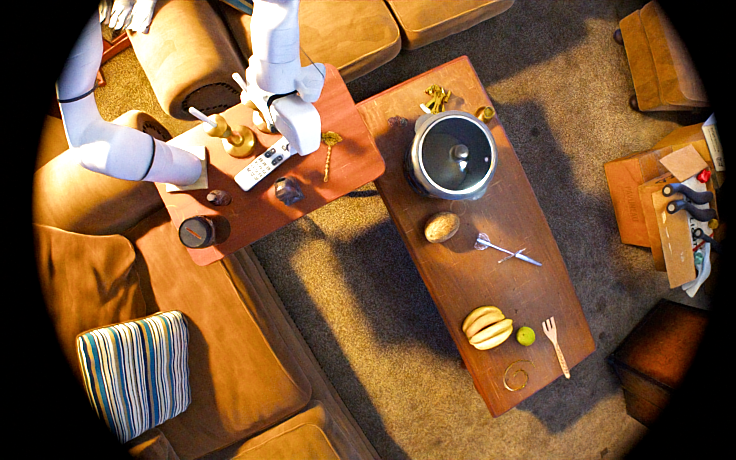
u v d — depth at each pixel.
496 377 1.145
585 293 1.616
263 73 0.441
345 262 1.462
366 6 1.020
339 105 0.817
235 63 0.893
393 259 1.487
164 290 0.951
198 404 0.960
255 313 1.016
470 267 1.129
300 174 0.806
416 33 1.075
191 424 0.953
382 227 1.486
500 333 1.069
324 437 1.007
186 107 0.904
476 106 1.130
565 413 1.612
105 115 1.321
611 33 1.642
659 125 1.687
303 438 0.991
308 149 0.511
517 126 1.562
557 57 1.593
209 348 0.973
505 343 1.148
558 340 1.176
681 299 1.715
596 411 1.639
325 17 1.007
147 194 0.858
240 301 0.995
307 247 1.439
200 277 0.968
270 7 0.397
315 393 1.180
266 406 0.993
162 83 0.798
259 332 1.003
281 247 1.425
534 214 1.159
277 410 1.013
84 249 0.767
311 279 1.448
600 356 1.637
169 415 0.840
